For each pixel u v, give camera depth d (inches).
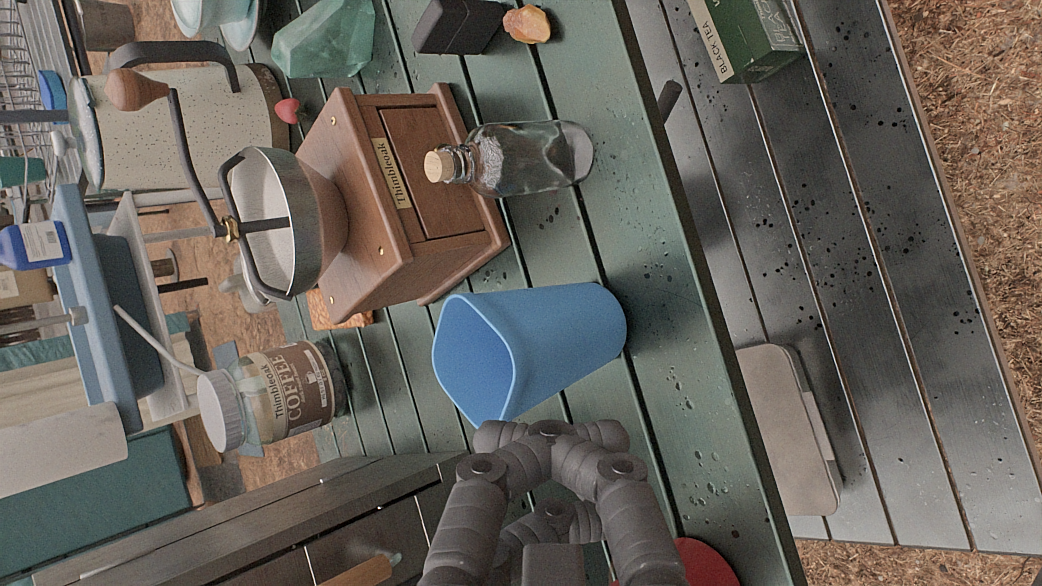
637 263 15.11
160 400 52.94
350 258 18.05
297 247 15.83
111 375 44.35
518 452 9.49
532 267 17.84
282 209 18.89
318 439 31.86
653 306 15.00
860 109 27.82
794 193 30.62
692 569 14.26
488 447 10.04
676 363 14.82
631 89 14.31
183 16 25.91
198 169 26.30
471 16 16.10
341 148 17.24
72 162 54.77
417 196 17.36
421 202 17.36
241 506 24.60
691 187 34.67
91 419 42.42
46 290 136.67
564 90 15.76
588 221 16.26
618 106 14.66
